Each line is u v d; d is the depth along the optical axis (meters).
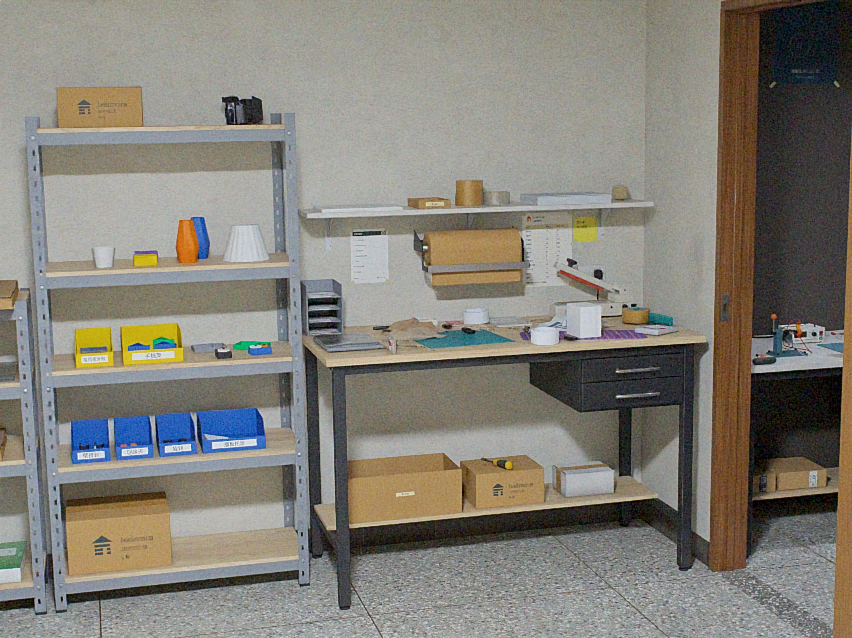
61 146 4.584
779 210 5.368
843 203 5.442
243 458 4.562
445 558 4.963
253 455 4.570
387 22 4.822
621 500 4.974
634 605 4.460
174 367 4.450
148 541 4.549
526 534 5.232
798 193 5.380
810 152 5.366
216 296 4.808
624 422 5.238
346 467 4.380
